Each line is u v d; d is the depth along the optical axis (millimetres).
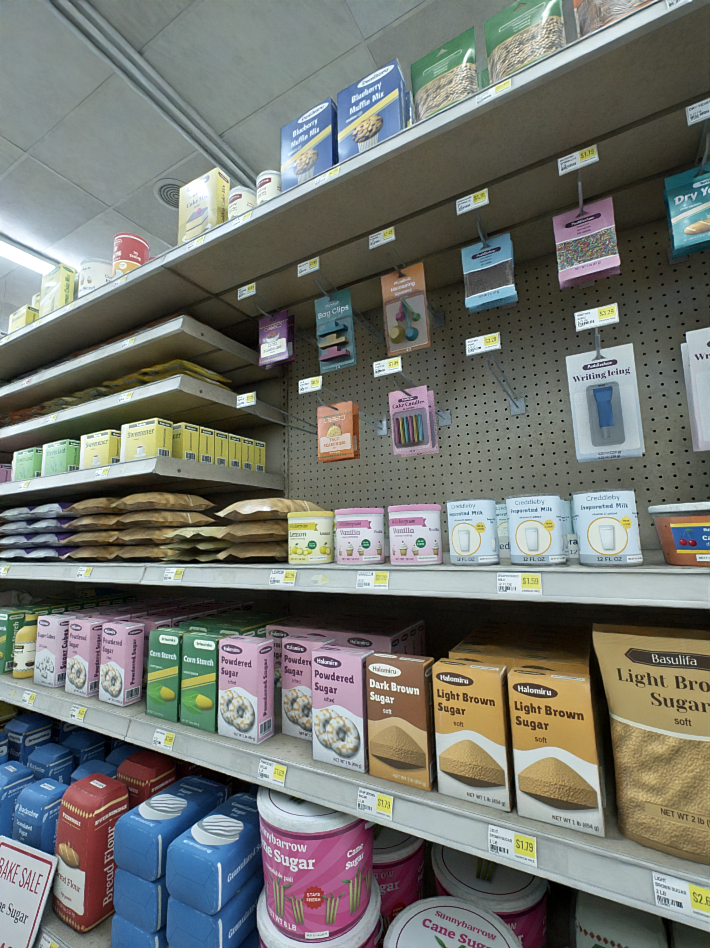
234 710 789
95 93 2699
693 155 806
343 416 1020
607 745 718
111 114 2841
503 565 624
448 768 598
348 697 683
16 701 1101
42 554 1248
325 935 635
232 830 775
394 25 2387
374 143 832
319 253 1060
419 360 1229
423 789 609
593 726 522
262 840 692
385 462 1245
